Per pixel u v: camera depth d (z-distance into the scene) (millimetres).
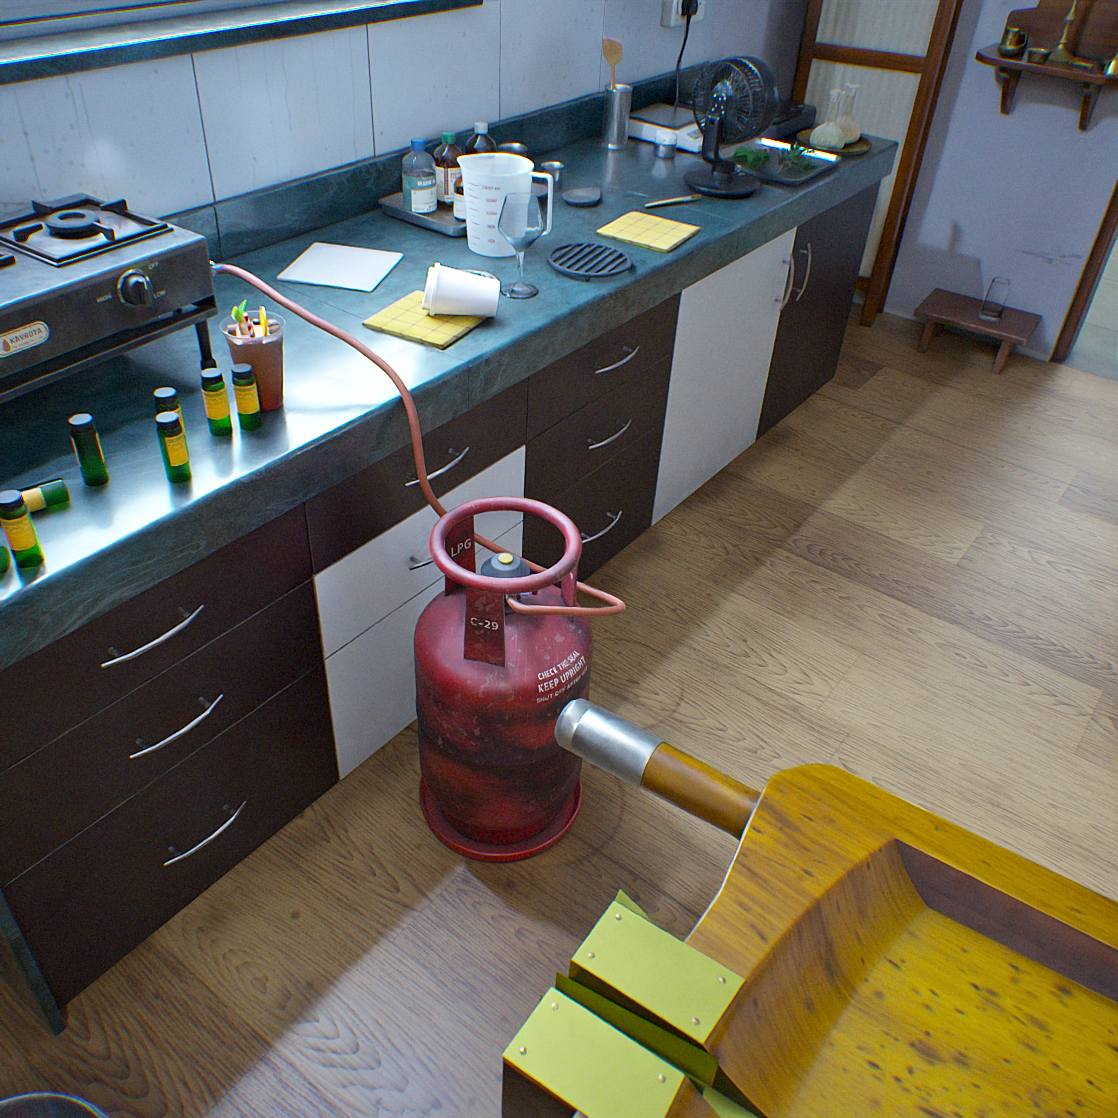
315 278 2019
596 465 2367
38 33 1745
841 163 2856
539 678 1658
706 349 2598
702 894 1887
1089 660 2462
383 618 1922
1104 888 1944
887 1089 893
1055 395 3562
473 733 1704
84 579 1309
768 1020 915
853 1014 947
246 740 1736
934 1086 896
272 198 2116
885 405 3438
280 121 2078
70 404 1598
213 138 1970
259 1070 1593
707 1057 871
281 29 1962
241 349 1530
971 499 3003
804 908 981
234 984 1702
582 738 1181
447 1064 1616
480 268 2120
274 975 1719
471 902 1849
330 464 1599
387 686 2026
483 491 2021
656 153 2809
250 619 1621
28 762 1378
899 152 3562
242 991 1694
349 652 1875
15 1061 1585
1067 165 3443
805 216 2721
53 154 1737
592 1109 821
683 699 2286
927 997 962
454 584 1785
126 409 1595
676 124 2859
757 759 2156
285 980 1713
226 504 1455
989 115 3516
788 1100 882
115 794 1536
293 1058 1611
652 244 2259
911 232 3864
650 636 2449
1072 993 970
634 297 2158
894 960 992
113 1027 1635
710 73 2504
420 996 1703
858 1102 884
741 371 2845
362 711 1990
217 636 1580
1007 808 2086
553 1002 891
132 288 1497
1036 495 3039
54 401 1603
